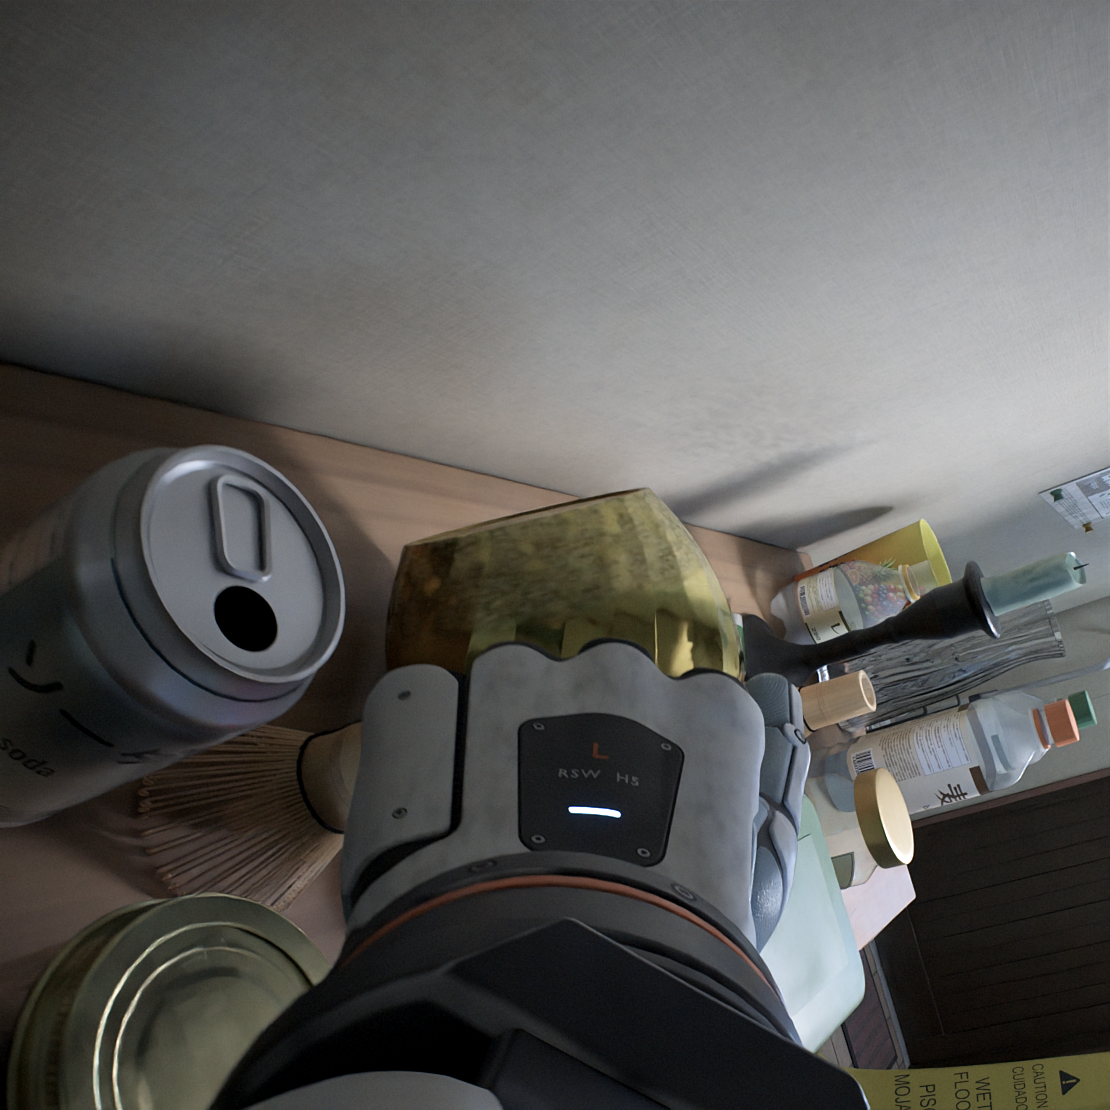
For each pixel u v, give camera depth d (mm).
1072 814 2976
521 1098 79
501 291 368
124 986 181
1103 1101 2178
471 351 407
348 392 409
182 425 367
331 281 328
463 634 349
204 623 202
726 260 393
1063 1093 2231
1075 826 2982
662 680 209
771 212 365
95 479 201
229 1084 83
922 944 3186
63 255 271
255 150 256
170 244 282
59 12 198
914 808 741
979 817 3071
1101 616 2867
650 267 382
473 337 396
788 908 481
